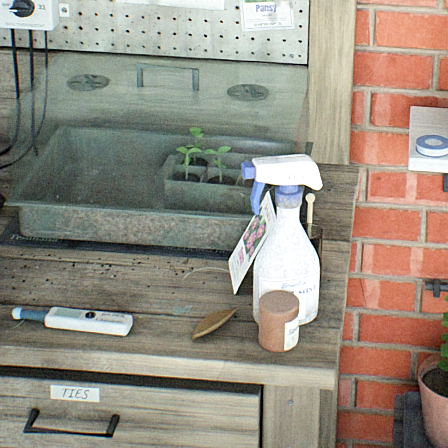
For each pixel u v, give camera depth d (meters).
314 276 1.444
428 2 1.826
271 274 1.421
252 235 1.541
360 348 2.081
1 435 1.473
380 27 1.849
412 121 1.834
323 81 1.840
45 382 1.437
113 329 1.427
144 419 1.444
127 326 1.428
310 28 1.809
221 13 1.824
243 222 1.594
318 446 1.469
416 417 1.991
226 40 1.840
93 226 1.618
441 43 1.850
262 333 1.406
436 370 1.943
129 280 1.548
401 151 1.928
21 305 1.489
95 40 1.861
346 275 1.576
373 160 1.938
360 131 1.922
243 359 1.394
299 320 1.456
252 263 1.596
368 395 2.116
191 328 1.450
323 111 1.859
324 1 1.789
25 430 1.420
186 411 1.434
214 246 1.613
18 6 1.788
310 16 1.802
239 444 1.445
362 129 1.922
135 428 1.451
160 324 1.456
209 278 1.558
